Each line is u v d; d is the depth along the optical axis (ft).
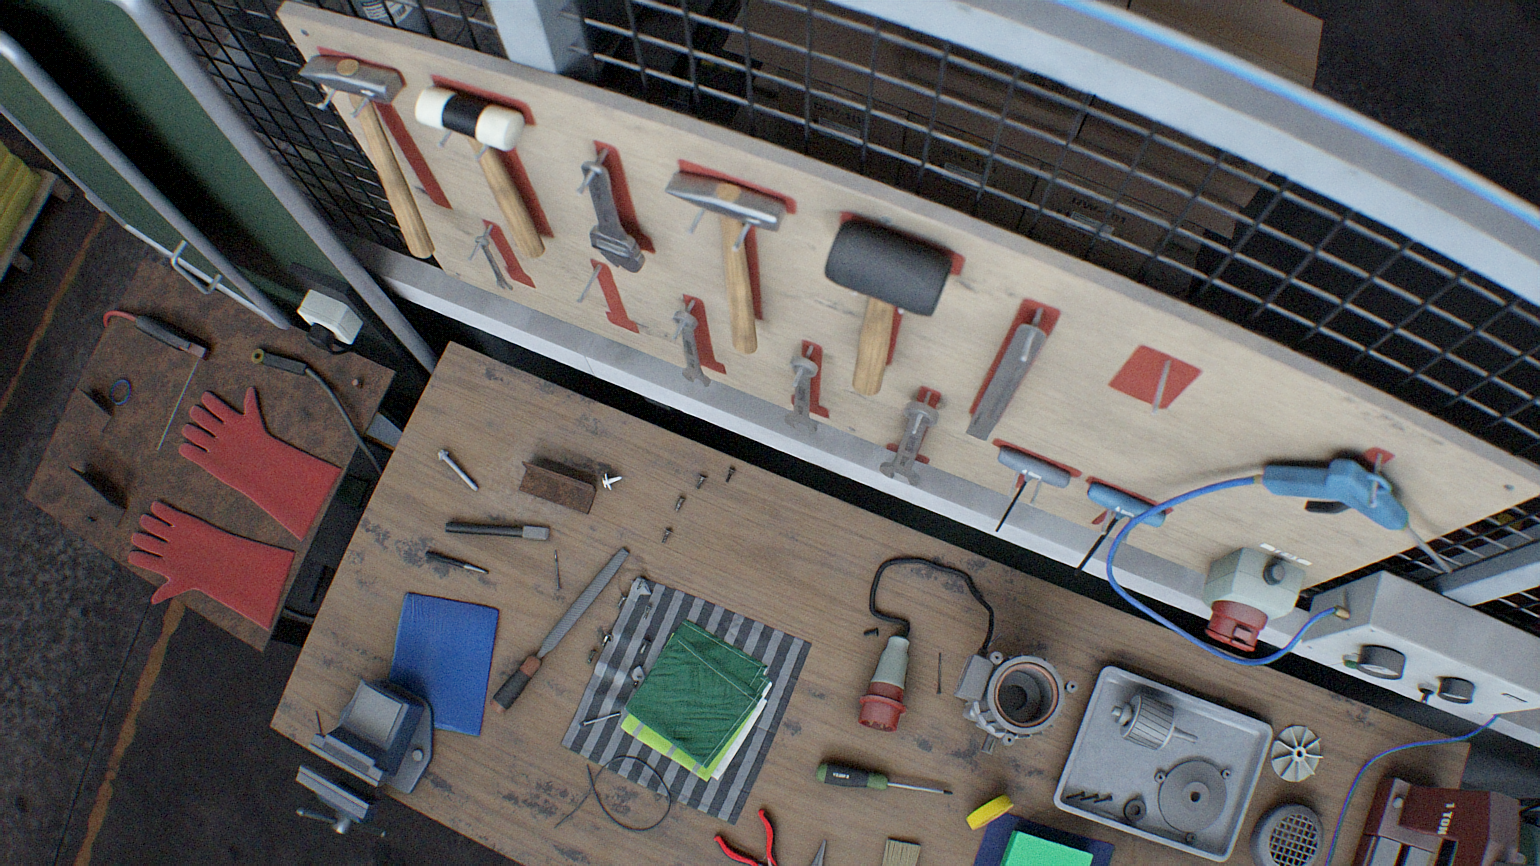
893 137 7.689
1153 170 7.235
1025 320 3.077
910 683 5.244
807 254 3.267
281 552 5.531
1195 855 4.962
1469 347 8.798
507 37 2.819
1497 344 2.315
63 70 3.692
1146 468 3.737
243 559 5.519
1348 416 2.740
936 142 7.521
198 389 5.834
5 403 8.715
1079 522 4.639
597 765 5.120
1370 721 5.141
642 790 5.086
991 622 5.026
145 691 7.943
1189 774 5.044
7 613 8.102
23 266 9.027
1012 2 2.052
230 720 7.898
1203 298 8.735
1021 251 2.751
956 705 5.211
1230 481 3.365
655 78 9.469
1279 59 6.206
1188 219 7.128
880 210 2.832
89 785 7.672
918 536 5.461
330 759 4.679
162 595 5.429
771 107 8.699
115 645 8.053
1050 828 5.014
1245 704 5.188
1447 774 5.034
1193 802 4.983
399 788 5.015
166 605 8.170
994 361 3.435
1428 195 1.937
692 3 9.500
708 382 4.538
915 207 2.787
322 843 7.625
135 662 8.015
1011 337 3.220
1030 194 8.048
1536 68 9.938
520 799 5.063
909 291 2.807
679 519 5.487
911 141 7.642
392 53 3.024
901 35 7.557
